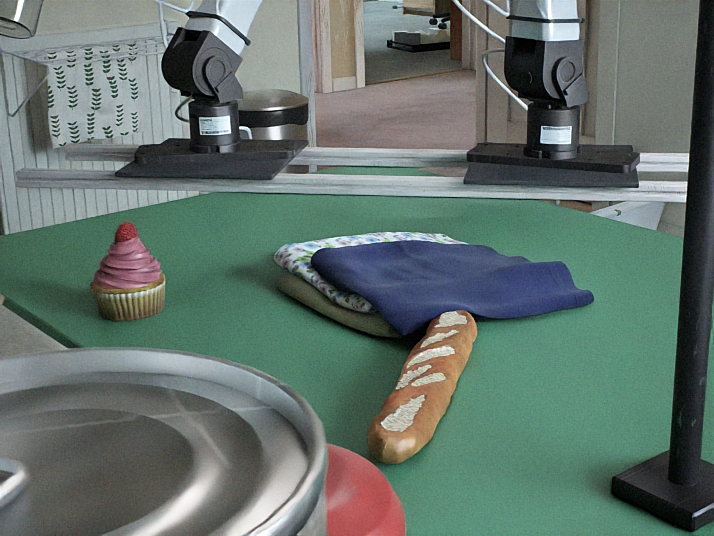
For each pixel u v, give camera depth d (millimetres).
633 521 668
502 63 4250
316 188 1383
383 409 764
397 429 734
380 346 928
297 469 159
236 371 184
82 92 3076
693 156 624
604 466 731
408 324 918
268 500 151
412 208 1317
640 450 750
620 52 3241
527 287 995
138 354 191
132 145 1578
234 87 1426
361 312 976
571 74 1333
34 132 3194
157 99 3411
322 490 155
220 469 159
